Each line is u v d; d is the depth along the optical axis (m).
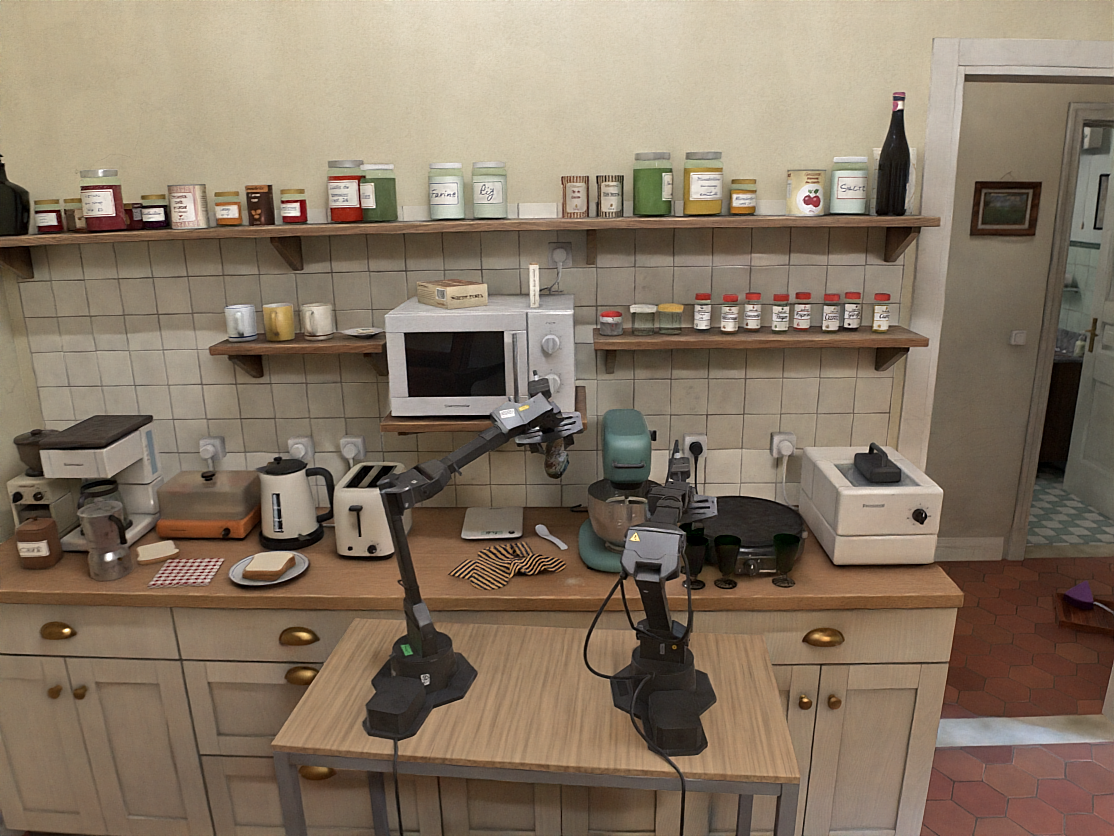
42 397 2.429
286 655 2.013
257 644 2.007
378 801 2.035
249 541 2.251
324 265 2.286
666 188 2.089
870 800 2.083
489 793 2.118
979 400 3.800
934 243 2.200
